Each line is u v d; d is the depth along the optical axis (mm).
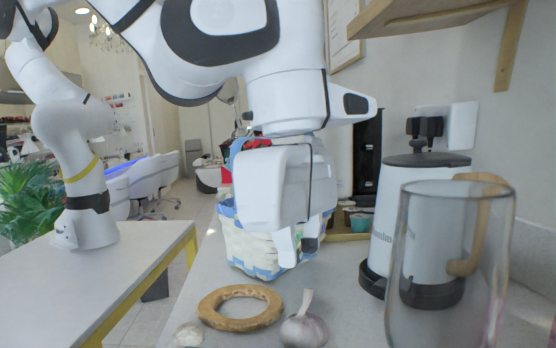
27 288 704
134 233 1006
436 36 647
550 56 415
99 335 567
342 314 445
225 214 573
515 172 468
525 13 446
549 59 416
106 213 928
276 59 320
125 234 1007
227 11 289
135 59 5140
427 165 397
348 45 1213
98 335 564
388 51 885
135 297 694
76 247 906
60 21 4745
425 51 692
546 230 412
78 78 4615
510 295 430
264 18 295
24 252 947
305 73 315
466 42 559
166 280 2428
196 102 427
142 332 2074
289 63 317
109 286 676
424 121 589
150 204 5572
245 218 306
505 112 482
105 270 758
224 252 718
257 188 296
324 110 325
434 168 395
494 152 507
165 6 300
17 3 783
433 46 660
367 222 685
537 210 436
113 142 5609
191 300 538
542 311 392
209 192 5850
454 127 549
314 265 604
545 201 424
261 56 317
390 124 919
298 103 319
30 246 997
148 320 2201
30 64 853
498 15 491
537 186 435
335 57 1425
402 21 477
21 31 839
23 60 855
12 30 820
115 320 617
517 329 366
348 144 866
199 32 289
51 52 4527
